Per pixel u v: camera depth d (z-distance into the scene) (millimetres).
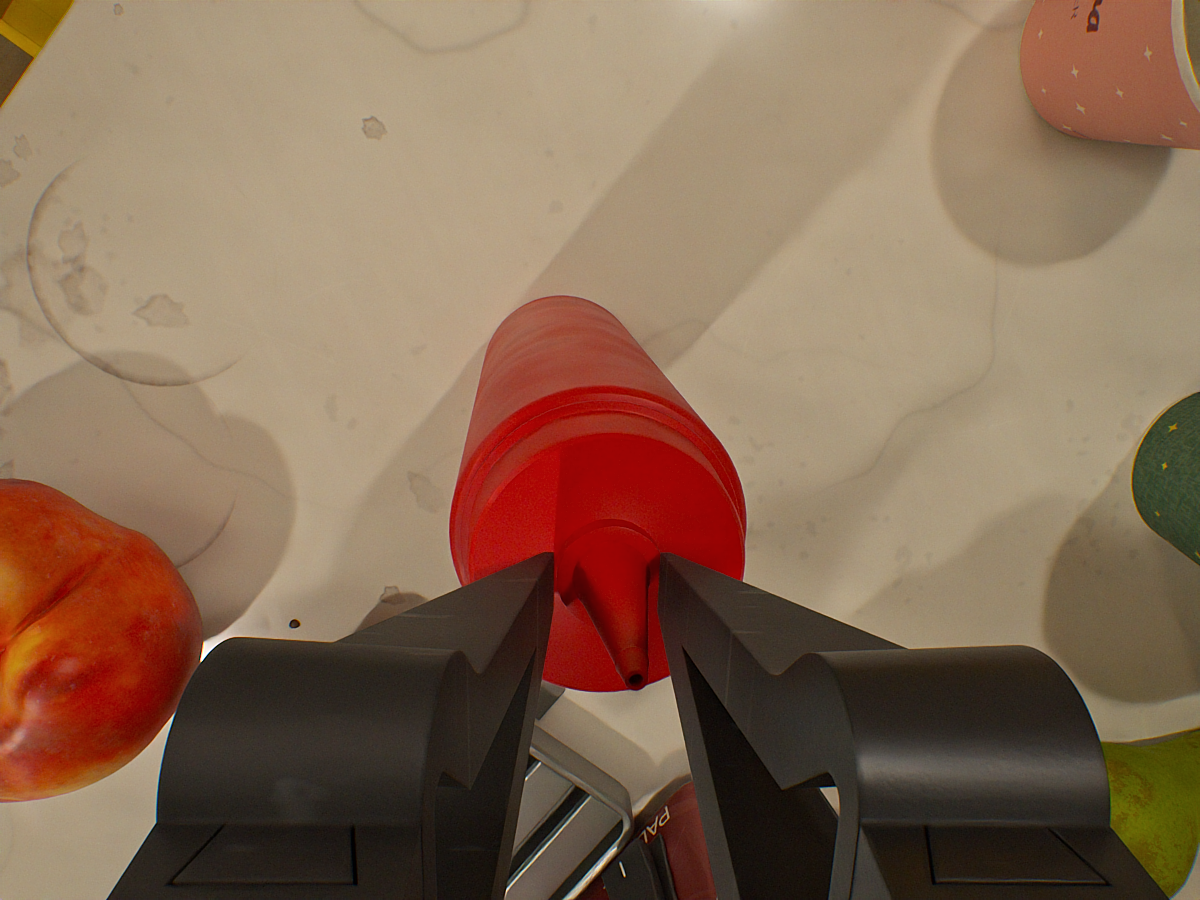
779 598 117
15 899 342
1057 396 332
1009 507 341
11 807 333
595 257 304
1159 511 326
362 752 68
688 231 305
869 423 328
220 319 298
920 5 294
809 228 308
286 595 323
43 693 240
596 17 286
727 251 308
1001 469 337
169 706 272
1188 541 312
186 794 67
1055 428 335
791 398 323
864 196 307
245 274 295
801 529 336
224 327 298
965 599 349
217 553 317
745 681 98
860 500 335
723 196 303
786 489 331
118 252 289
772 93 296
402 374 308
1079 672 362
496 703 97
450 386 310
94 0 271
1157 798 321
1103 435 338
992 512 341
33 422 300
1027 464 338
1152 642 362
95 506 309
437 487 318
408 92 286
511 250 301
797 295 314
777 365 319
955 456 334
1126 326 328
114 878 344
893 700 72
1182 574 356
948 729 70
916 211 310
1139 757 335
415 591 327
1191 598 359
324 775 68
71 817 336
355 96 285
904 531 340
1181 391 336
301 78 282
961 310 321
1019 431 334
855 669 74
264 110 283
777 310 314
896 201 309
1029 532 345
